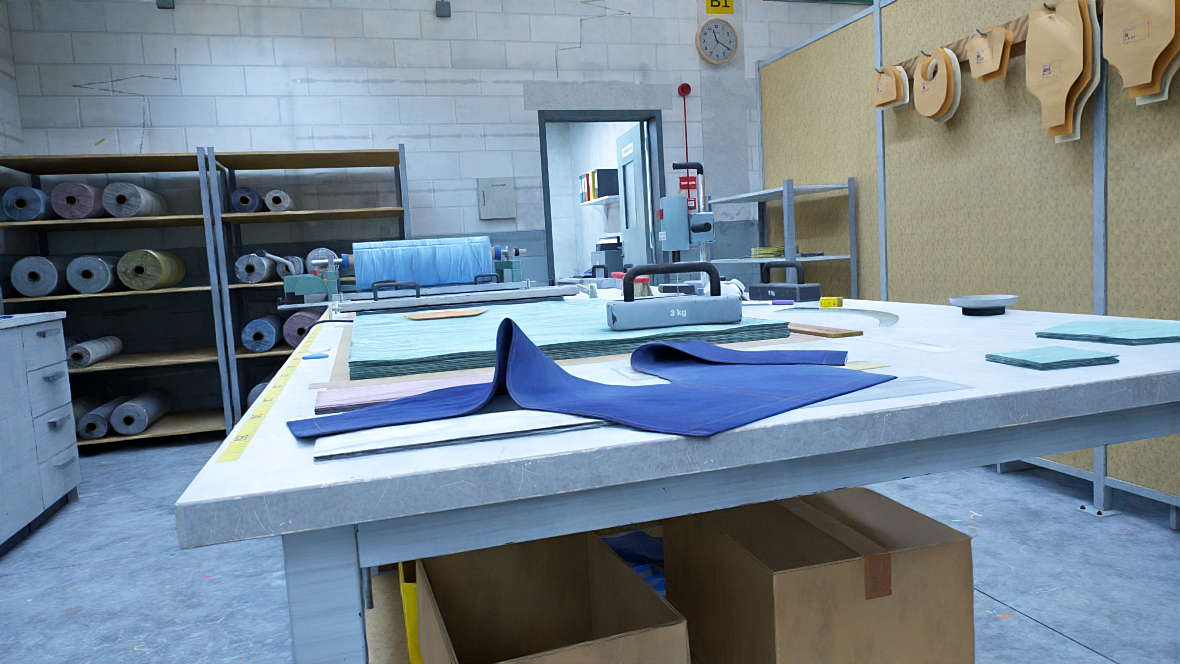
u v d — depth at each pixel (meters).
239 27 5.230
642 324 1.157
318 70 5.390
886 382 0.745
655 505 0.633
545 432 0.612
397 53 5.533
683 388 0.756
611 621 1.388
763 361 0.882
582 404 0.673
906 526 1.288
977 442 0.723
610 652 1.052
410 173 5.618
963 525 2.655
